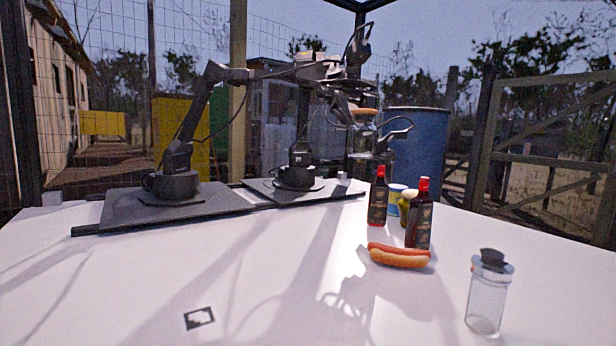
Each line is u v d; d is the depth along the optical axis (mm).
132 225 658
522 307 441
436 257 601
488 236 744
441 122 2268
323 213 859
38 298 397
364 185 1319
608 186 2278
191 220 735
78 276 455
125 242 586
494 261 360
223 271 496
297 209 884
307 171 1051
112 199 794
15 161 2894
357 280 492
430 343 355
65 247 550
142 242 591
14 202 2931
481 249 393
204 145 3127
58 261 497
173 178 783
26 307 377
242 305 407
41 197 771
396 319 396
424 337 365
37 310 373
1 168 2834
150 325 358
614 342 376
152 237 618
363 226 765
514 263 594
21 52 700
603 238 2316
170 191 786
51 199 783
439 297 455
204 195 859
